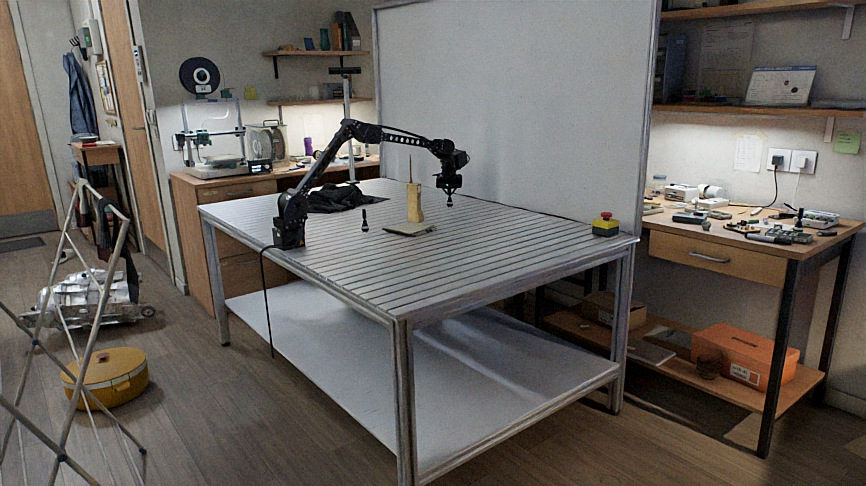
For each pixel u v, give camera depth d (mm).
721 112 2187
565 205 2294
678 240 2030
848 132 2036
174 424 2239
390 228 2130
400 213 2443
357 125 2045
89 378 2308
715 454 1989
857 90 1992
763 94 2124
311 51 3496
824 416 2189
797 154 2173
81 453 2078
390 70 3062
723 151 2399
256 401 2385
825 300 2206
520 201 2485
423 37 2784
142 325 3152
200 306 3396
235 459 2025
